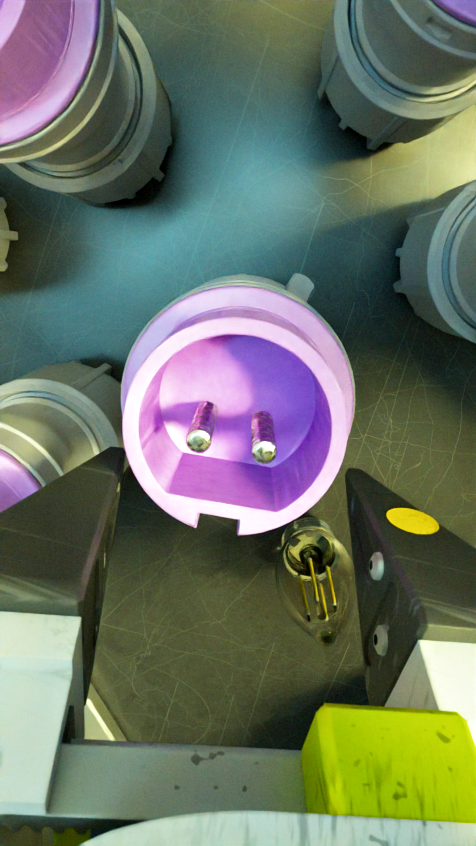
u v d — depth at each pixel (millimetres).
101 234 272
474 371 282
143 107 191
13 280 279
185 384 152
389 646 119
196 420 134
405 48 161
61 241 274
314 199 265
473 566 122
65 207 270
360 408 288
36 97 130
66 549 111
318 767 85
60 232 273
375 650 129
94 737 326
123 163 198
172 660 327
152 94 193
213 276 275
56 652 96
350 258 271
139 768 91
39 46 118
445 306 205
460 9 124
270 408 153
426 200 264
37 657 95
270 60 252
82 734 120
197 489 133
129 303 280
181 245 272
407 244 235
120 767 91
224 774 92
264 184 265
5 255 267
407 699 109
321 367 120
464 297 199
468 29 128
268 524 129
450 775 83
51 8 116
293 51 251
